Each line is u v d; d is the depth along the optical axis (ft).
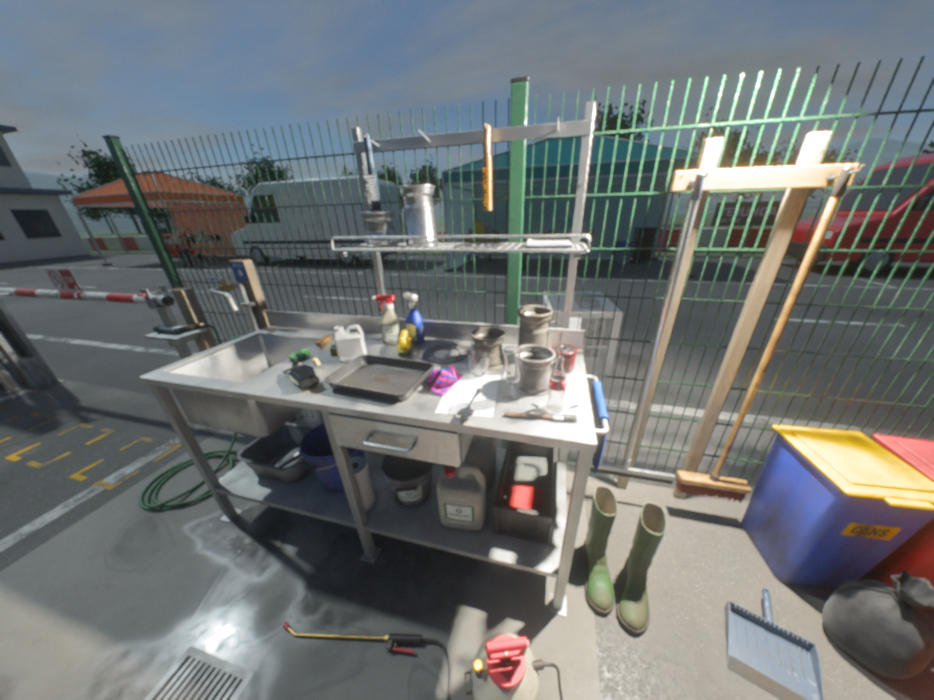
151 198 32.288
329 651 3.484
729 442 4.241
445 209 25.260
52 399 8.718
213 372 4.596
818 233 3.064
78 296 6.947
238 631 3.667
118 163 5.323
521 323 3.798
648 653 3.408
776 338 3.547
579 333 4.213
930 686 3.080
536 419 2.868
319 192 28.715
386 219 3.827
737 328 3.909
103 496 5.544
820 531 3.479
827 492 3.365
